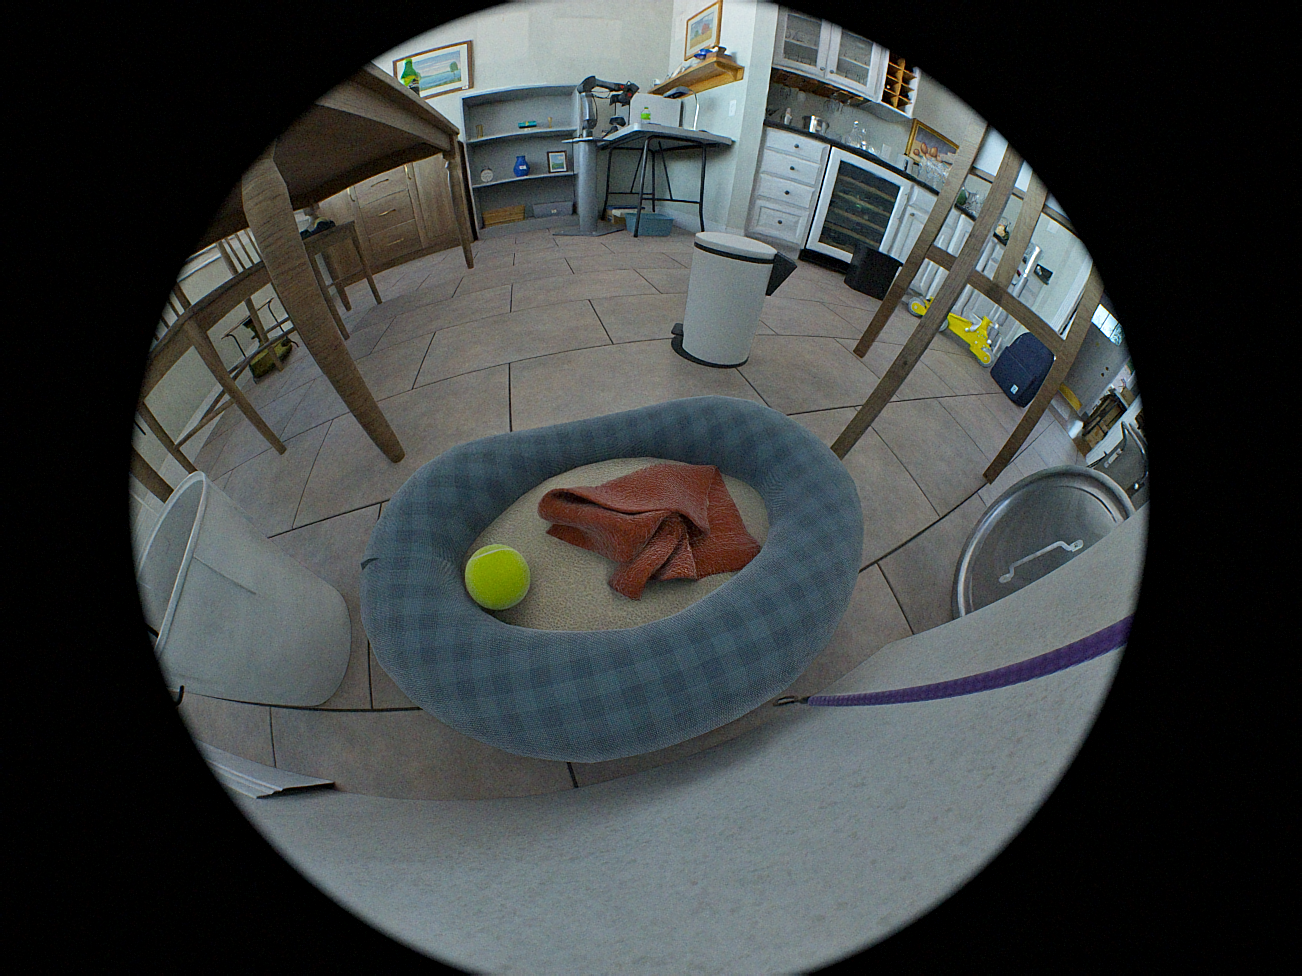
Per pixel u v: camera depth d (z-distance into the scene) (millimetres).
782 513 321
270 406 604
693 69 740
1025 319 275
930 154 780
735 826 103
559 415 546
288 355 840
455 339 732
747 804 123
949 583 375
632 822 139
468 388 594
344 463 467
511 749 176
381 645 191
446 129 543
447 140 617
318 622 239
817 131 948
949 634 200
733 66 626
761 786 139
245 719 160
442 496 287
